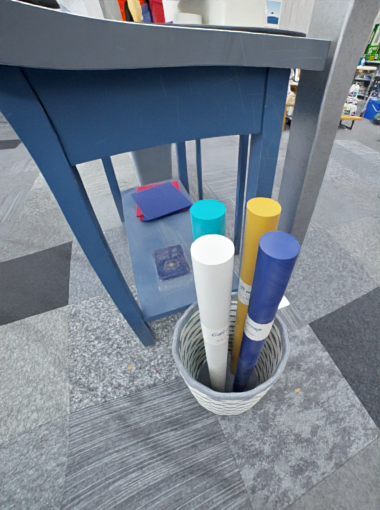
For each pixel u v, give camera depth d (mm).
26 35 201
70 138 303
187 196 1226
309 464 603
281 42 286
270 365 626
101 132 318
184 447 632
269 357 643
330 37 343
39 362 779
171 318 957
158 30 230
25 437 623
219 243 239
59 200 357
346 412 705
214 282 240
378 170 2148
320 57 320
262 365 740
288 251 234
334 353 861
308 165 520
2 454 599
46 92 257
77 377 756
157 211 1079
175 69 296
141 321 728
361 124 3657
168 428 669
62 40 210
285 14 4756
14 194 1673
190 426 678
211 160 2026
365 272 1158
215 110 369
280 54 297
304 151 513
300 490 562
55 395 705
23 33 200
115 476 570
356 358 843
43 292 1007
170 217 1096
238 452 628
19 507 536
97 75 265
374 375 791
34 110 260
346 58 355
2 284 1028
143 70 281
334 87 387
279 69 346
